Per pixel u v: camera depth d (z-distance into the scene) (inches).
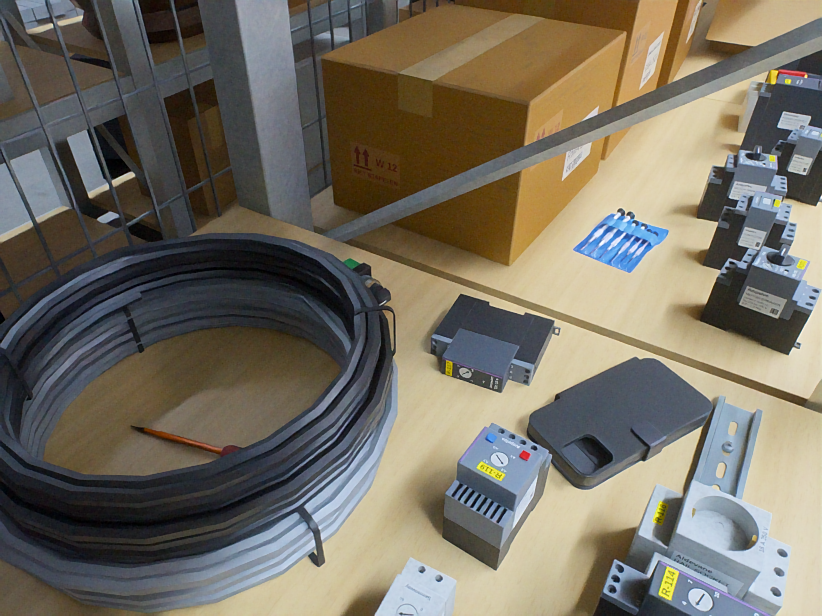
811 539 17.70
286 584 16.81
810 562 17.17
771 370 26.20
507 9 39.13
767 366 26.39
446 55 31.48
